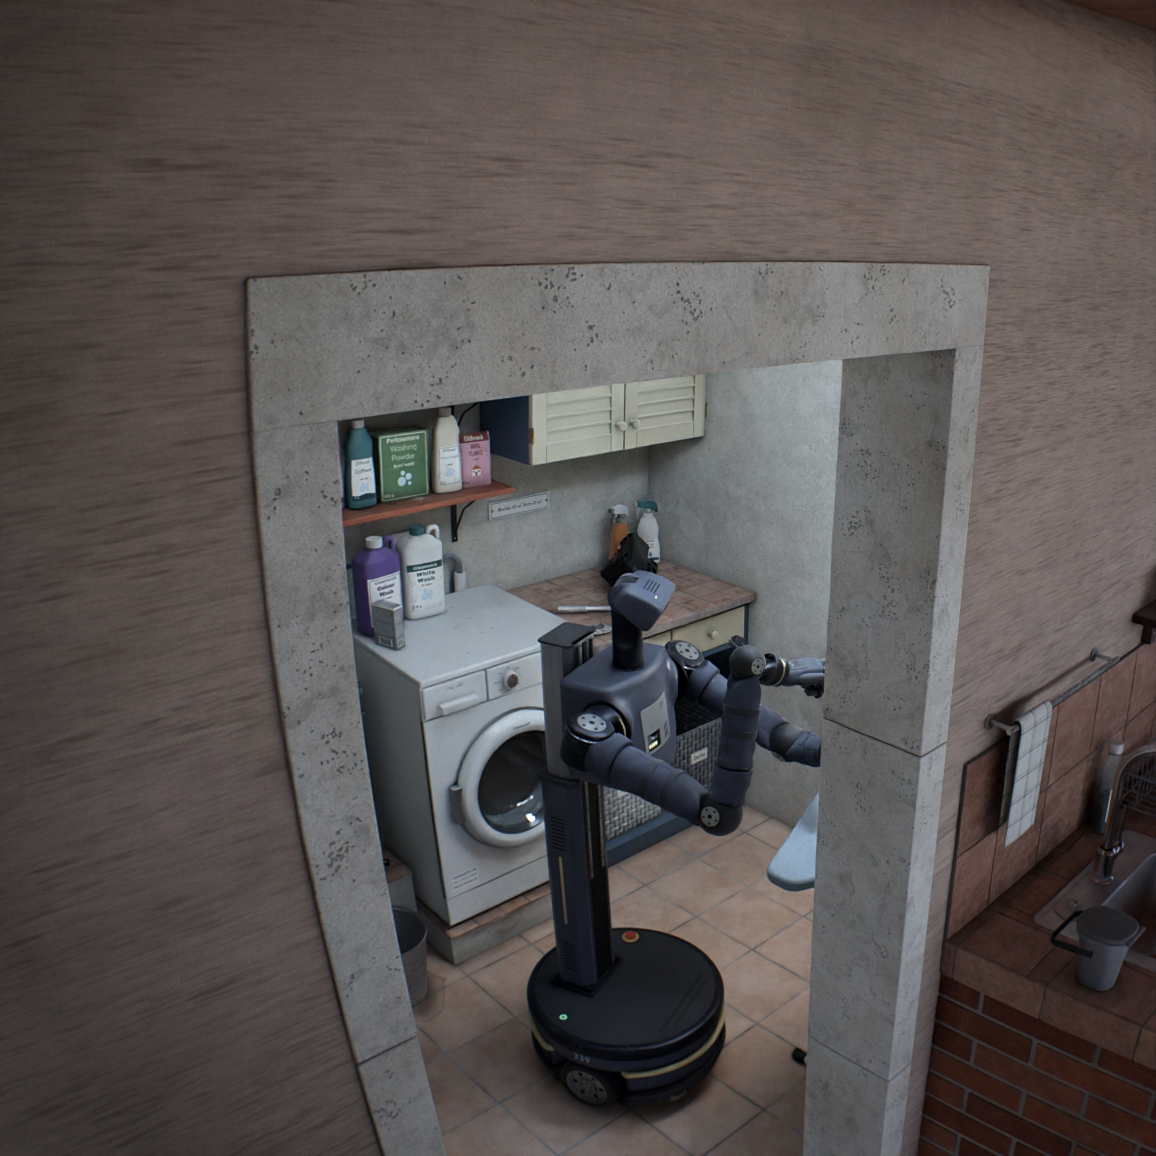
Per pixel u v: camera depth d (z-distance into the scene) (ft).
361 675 9.660
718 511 12.707
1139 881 7.411
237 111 2.270
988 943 6.438
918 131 4.576
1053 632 6.765
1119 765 6.955
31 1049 2.086
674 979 8.685
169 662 2.397
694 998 8.461
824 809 6.164
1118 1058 5.801
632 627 7.592
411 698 9.024
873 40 4.201
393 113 2.637
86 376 2.099
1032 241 5.568
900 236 4.629
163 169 2.149
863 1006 6.271
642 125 3.363
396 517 10.519
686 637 11.859
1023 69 5.170
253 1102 2.707
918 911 6.036
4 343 1.910
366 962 3.014
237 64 2.234
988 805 6.472
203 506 2.422
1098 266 6.263
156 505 2.311
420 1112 3.259
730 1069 8.684
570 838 7.965
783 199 3.987
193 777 2.489
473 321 2.986
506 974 9.556
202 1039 2.551
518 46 2.906
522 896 10.274
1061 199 5.739
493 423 10.994
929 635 5.493
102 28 1.923
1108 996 5.938
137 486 2.259
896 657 5.647
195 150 2.205
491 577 11.688
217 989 2.591
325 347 2.611
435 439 10.234
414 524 10.190
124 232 2.105
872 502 5.578
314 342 2.581
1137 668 8.144
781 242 4.030
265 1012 2.735
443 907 9.534
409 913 9.214
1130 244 6.579
